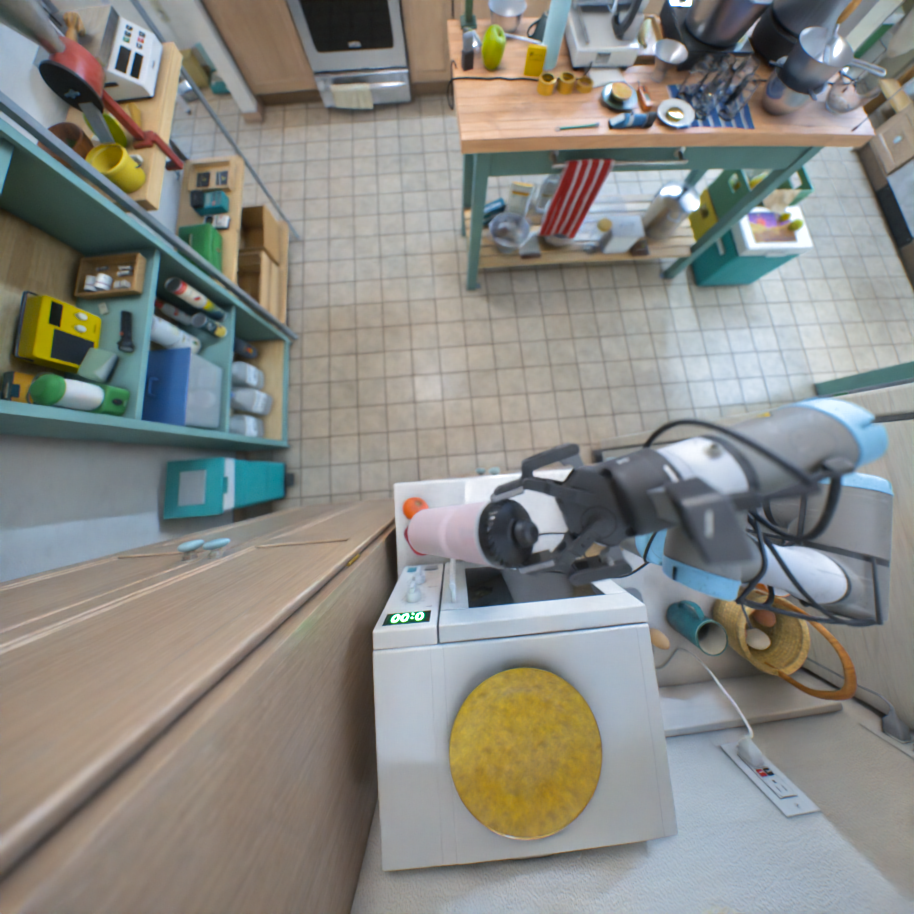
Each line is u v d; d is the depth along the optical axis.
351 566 0.476
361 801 0.406
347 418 1.655
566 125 0.902
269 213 1.587
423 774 0.365
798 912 0.302
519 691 0.374
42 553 0.786
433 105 2.037
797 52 0.784
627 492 0.201
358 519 0.903
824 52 0.759
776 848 0.359
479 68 0.941
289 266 1.812
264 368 1.609
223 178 1.297
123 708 0.174
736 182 1.664
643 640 0.393
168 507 1.103
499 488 0.255
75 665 0.233
